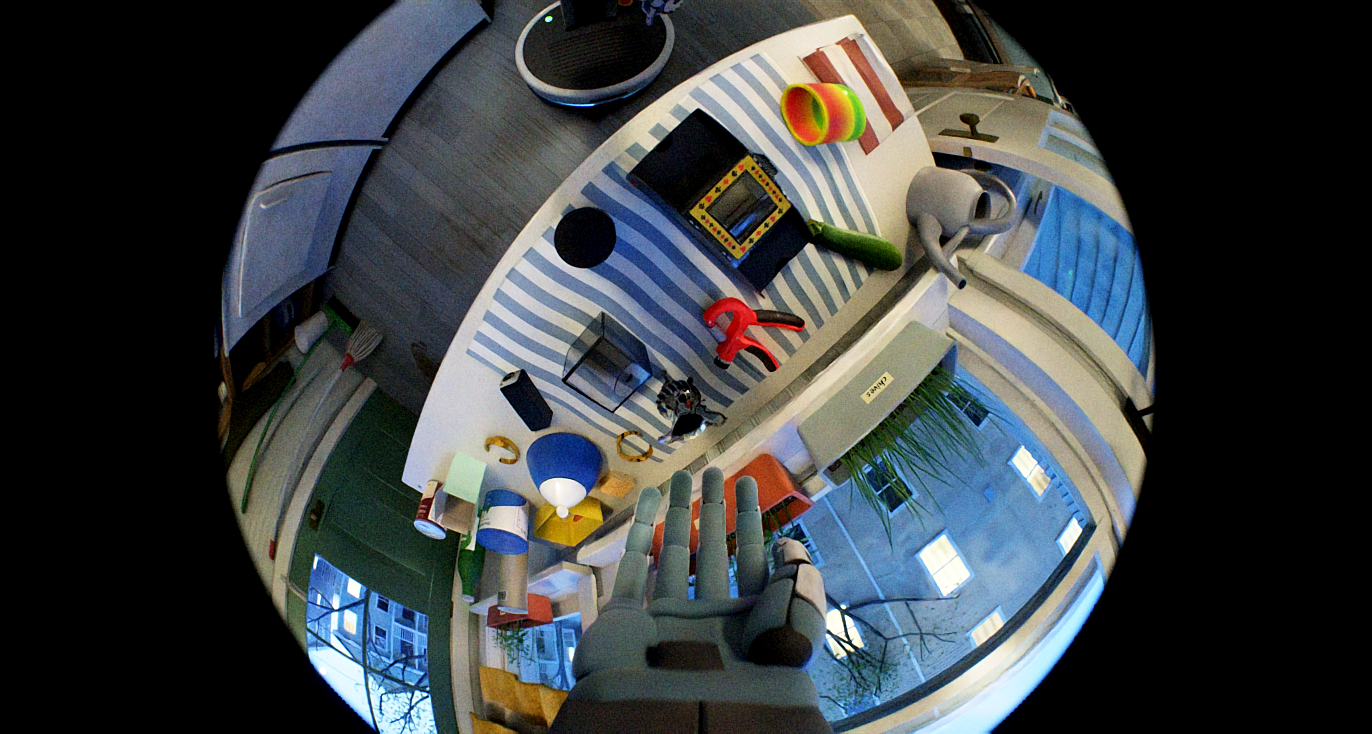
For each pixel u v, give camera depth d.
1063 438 0.147
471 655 0.614
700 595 0.113
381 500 0.793
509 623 0.646
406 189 0.693
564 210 0.288
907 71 0.704
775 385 0.517
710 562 0.133
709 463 0.537
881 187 0.343
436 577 0.797
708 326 0.405
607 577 0.521
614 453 0.518
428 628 0.560
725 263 0.331
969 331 0.330
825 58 0.207
